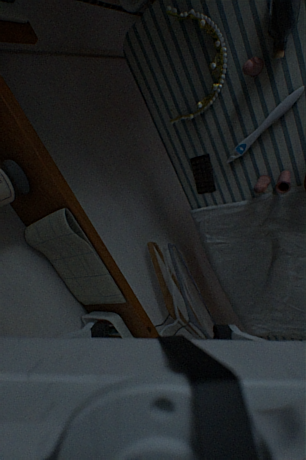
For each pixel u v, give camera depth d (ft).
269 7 1.245
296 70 1.322
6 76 1.713
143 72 1.716
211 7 1.355
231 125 1.622
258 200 1.789
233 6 1.309
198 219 2.121
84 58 2.265
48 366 0.332
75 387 0.298
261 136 1.571
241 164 1.724
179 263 2.962
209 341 0.404
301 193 1.623
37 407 0.251
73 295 1.871
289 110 1.429
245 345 0.387
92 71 2.317
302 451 0.186
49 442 0.209
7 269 1.557
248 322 2.484
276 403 0.265
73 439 0.223
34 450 0.204
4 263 1.549
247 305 2.397
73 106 2.101
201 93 1.608
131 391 0.215
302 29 1.230
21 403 0.258
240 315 2.502
